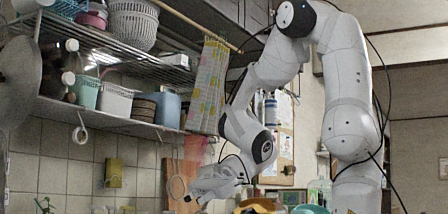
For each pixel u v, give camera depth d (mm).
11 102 1017
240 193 2458
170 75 1702
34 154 1292
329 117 885
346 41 961
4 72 1041
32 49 1022
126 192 1648
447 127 7256
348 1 3036
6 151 991
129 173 1674
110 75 1627
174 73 1678
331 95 948
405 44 3451
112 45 1440
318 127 3837
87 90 1241
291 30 1040
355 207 881
